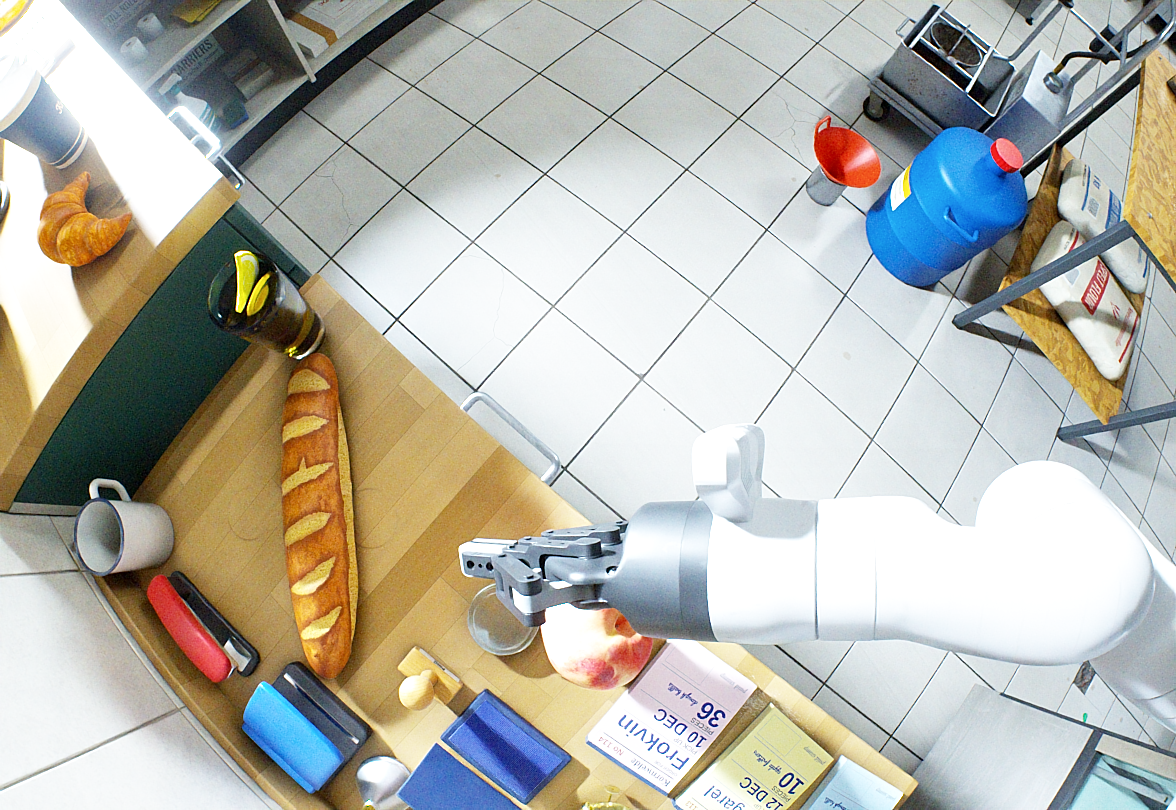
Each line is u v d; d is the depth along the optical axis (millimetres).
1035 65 1088
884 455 1299
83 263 373
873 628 197
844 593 199
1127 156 1620
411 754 457
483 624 473
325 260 1379
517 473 520
